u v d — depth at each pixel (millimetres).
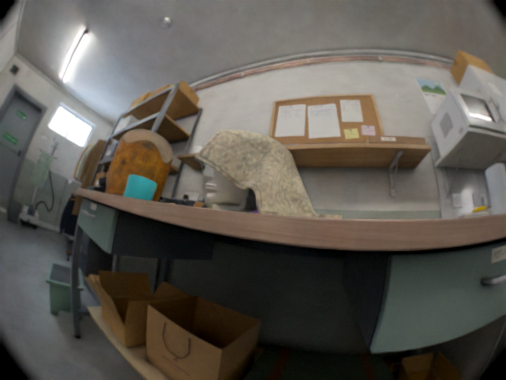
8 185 1017
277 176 276
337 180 968
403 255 161
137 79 1929
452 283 110
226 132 323
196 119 1649
